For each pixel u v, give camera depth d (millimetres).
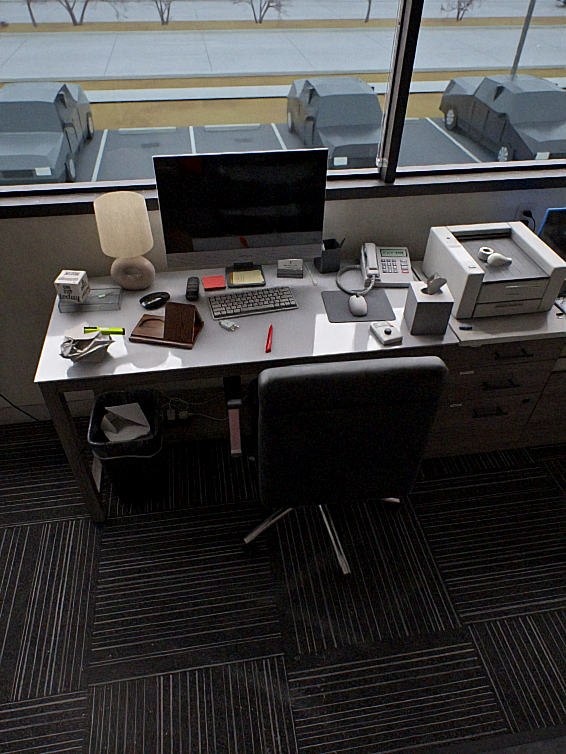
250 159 1646
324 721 1559
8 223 1816
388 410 1330
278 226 1803
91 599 1820
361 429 1360
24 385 2290
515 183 2003
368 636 1740
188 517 2065
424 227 2082
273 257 1876
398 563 1933
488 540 2007
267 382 1241
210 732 1535
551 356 1904
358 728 1547
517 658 1695
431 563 1934
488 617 1791
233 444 1734
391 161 1895
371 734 1536
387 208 2002
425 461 2286
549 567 1929
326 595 1841
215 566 1915
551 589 1867
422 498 2144
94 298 1852
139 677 1640
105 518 2057
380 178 1976
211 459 2279
